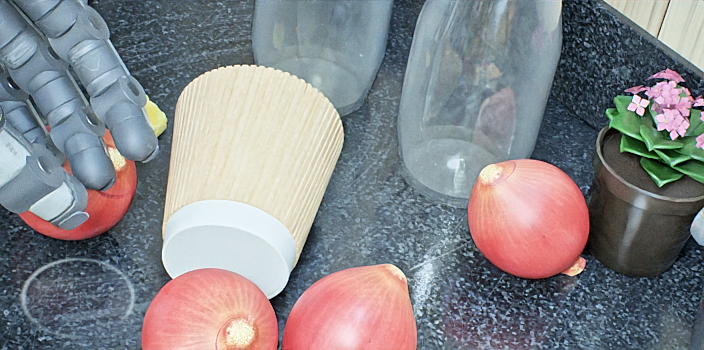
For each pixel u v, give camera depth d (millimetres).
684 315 864
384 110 977
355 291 736
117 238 845
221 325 708
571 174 953
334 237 872
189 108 825
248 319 712
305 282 839
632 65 944
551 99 1015
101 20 753
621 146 832
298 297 829
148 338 727
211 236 773
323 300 735
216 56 996
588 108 991
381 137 954
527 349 823
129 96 735
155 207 870
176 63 984
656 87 840
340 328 725
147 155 735
